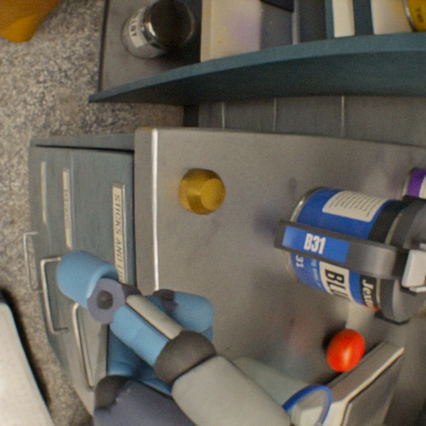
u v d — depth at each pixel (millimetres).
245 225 348
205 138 306
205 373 93
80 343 455
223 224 332
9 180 988
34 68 969
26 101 977
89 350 543
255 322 380
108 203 393
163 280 303
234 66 554
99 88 1095
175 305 142
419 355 666
